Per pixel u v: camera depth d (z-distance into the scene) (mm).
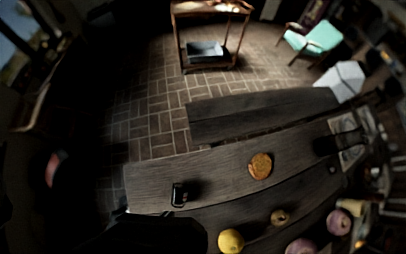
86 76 1369
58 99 971
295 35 1202
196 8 753
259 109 745
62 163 625
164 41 1751
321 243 205
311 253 148
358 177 265
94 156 1113
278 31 1986
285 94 788
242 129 701
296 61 1580
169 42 1729
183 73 1411
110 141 1169
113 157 1108
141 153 1119
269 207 290
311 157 331
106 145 1155
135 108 1294
